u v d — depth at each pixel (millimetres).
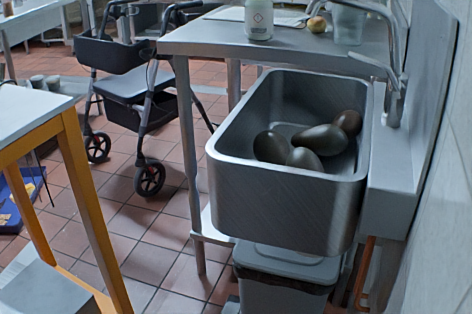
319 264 926
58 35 4845
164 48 972
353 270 1461
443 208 324
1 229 1658
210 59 3601
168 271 1500
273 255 952
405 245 485
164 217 1769
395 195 453
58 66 3790
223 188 545
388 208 466
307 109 831
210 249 1596
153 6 4087
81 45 1647
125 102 1696
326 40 927
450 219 293
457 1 324
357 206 504
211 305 1360
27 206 1083
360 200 504
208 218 1411
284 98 837
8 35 1813
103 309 1087
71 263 1532
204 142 2312
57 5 1988
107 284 997
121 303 1032
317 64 858
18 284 1028
